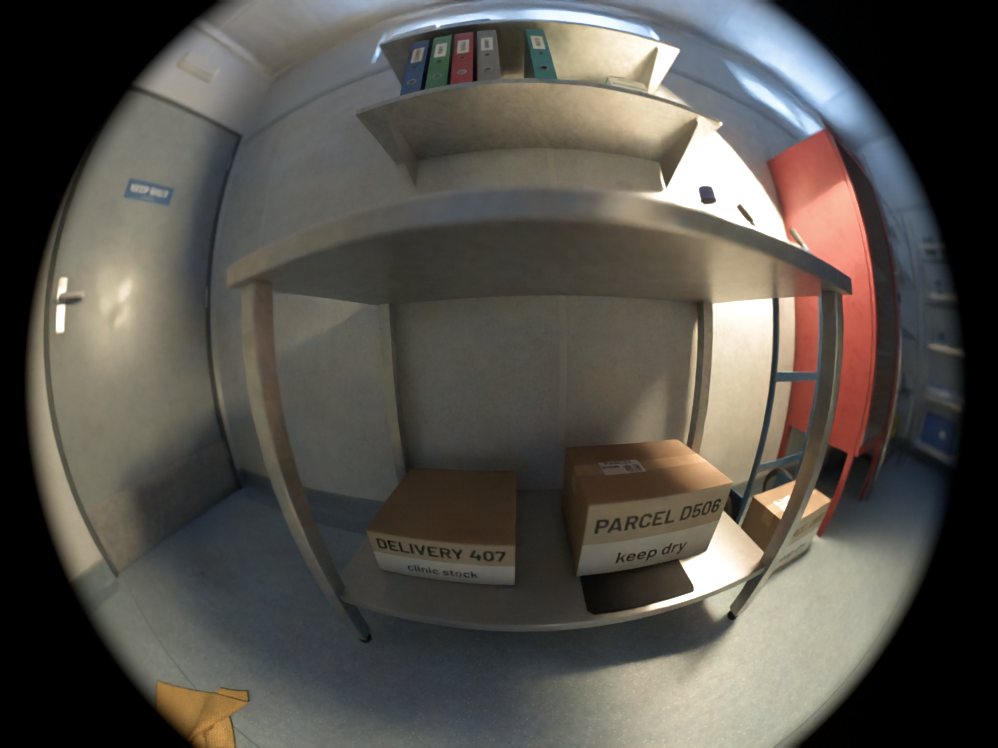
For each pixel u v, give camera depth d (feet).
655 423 2.605
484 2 1.324
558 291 2.198
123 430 1.042
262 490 3.328
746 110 1.461
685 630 1.257
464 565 1.480
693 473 1.533
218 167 1.910
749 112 1.457
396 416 2.593
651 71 1.279
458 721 0.805
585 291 2.157
